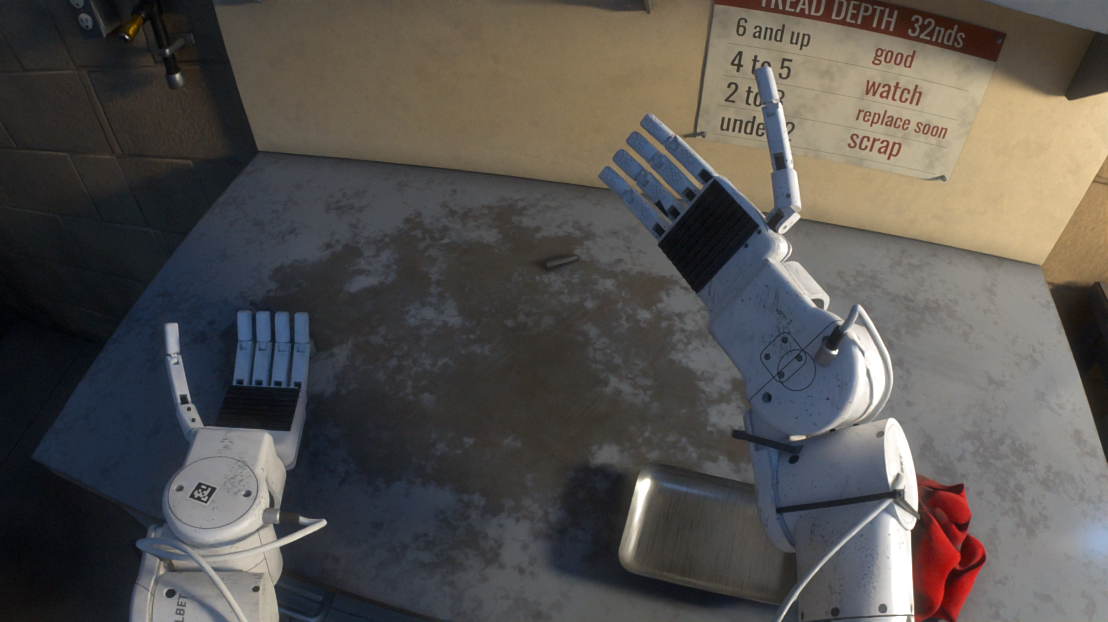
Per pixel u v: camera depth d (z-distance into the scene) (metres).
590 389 0.662
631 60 0.735
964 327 0.717
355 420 0.634
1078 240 0.765
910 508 0.368
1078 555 0.507
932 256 0.803
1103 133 0.624
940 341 0.702
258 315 0.590
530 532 0.556
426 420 0.635
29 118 1.050
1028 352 0.688
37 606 1.197
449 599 0.512
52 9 0.837
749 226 0.465
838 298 0.750
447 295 0.752
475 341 0.705
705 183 0.508
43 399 1.619
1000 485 0.569
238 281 0.769
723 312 0.428
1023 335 0.707
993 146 0.688
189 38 0.838
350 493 0.578
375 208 0.863
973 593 0.494
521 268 0.782
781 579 0.511
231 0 0.763
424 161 0.917
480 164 0.900
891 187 0.774
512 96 0.807
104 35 0.809
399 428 0.628
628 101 0.777
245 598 0.361
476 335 0.711
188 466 0.421
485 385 0.665
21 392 1.632
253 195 0.891
